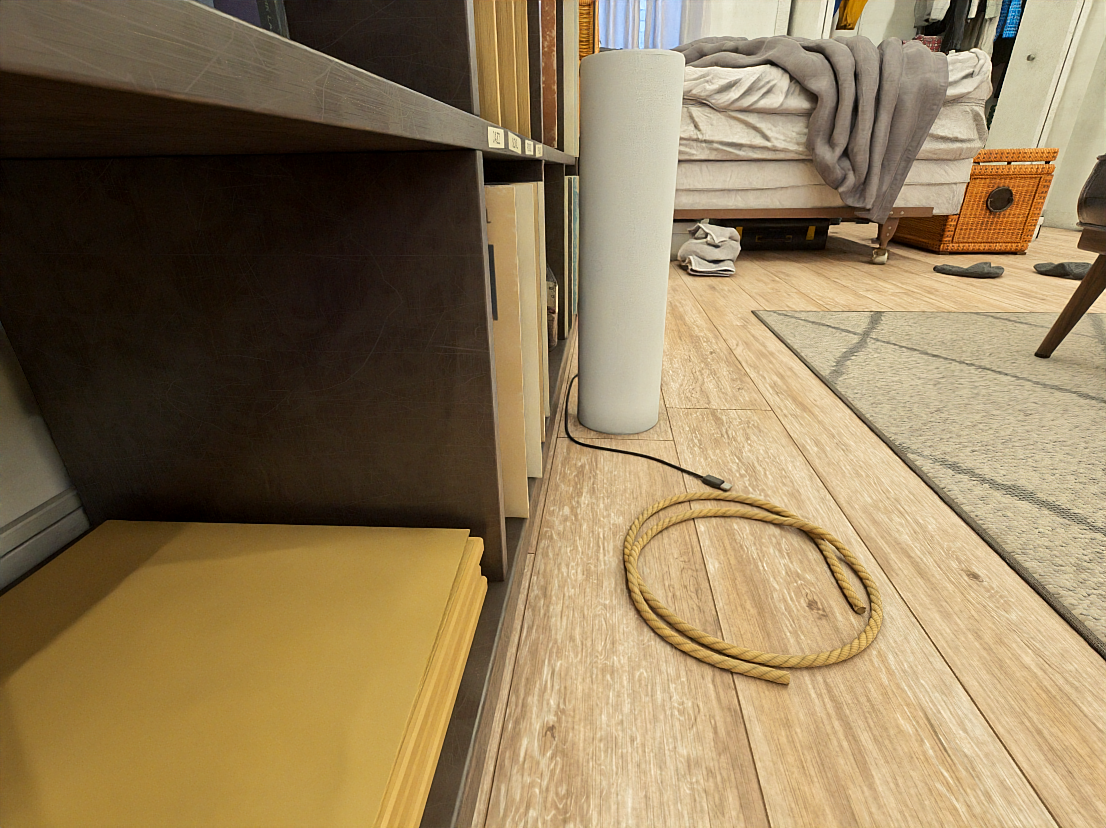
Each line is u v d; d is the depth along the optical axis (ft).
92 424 1.430
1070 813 1.103
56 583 1.250
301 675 1.010
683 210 7.165
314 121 0.473
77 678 1.011
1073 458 2.388
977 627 1.549
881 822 1.093
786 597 1.669
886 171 6.459
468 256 1.152
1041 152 7.308
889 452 2.503
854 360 3.637
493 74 1.290
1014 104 10.574
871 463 2.413
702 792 1.151
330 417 1.351
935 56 6.268
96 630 1.118
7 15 0.228
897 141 6.310
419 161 1.082
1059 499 2.098
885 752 1.224
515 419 1.646
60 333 1.325
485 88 1.304
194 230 1.185
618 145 2.169
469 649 1.299
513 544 1.678
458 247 1.146
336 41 1.009
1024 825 1.085
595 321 2.520
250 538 1.394
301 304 1.233
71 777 0.844
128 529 1.438
